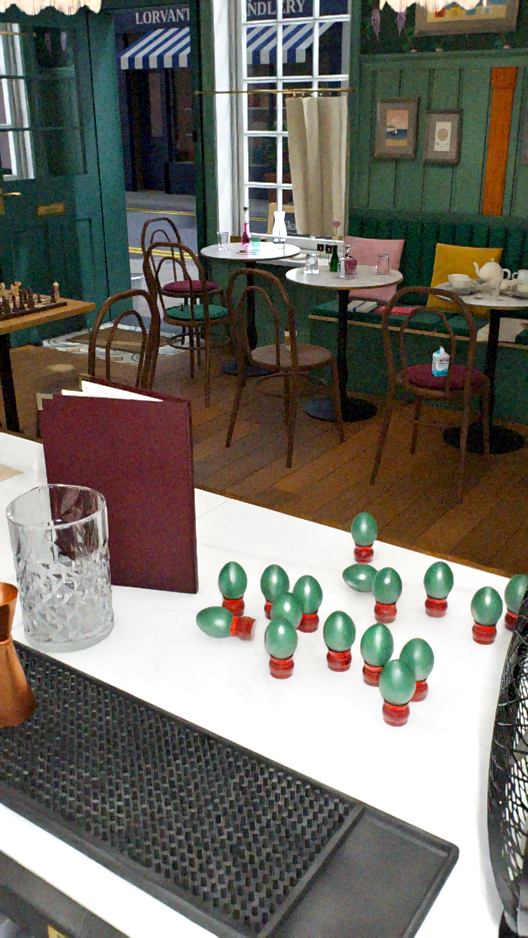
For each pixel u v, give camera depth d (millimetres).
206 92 5374
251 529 1094
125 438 892
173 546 931
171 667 827
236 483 3806
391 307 3451
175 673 818
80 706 759
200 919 560
